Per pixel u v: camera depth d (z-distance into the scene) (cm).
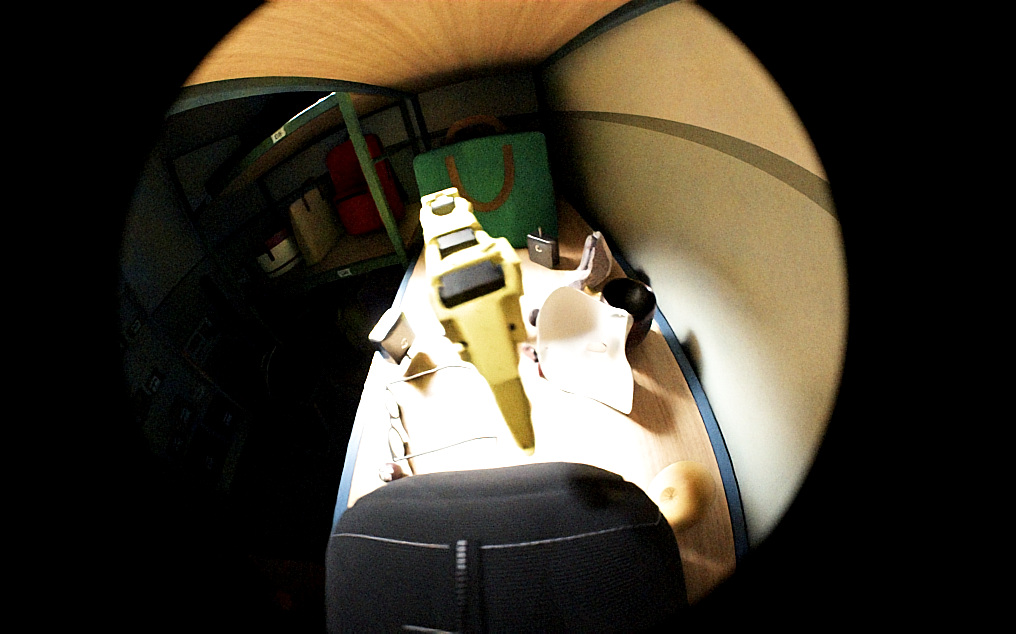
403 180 118.2
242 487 97.3
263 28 7.0
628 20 17.8
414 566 6.9
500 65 61.7
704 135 18.9
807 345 9.3
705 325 28.2
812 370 8.3
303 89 25.9
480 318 10.8
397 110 92.9
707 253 25.8
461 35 29.8
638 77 26.2
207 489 83.0
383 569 6.7
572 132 69.5
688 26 9.9
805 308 9.7
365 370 155.9
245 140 85.1
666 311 39.9
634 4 12.9
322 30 13.4
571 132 70.4
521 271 16.1
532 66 67.8
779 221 11.8
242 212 118.5
